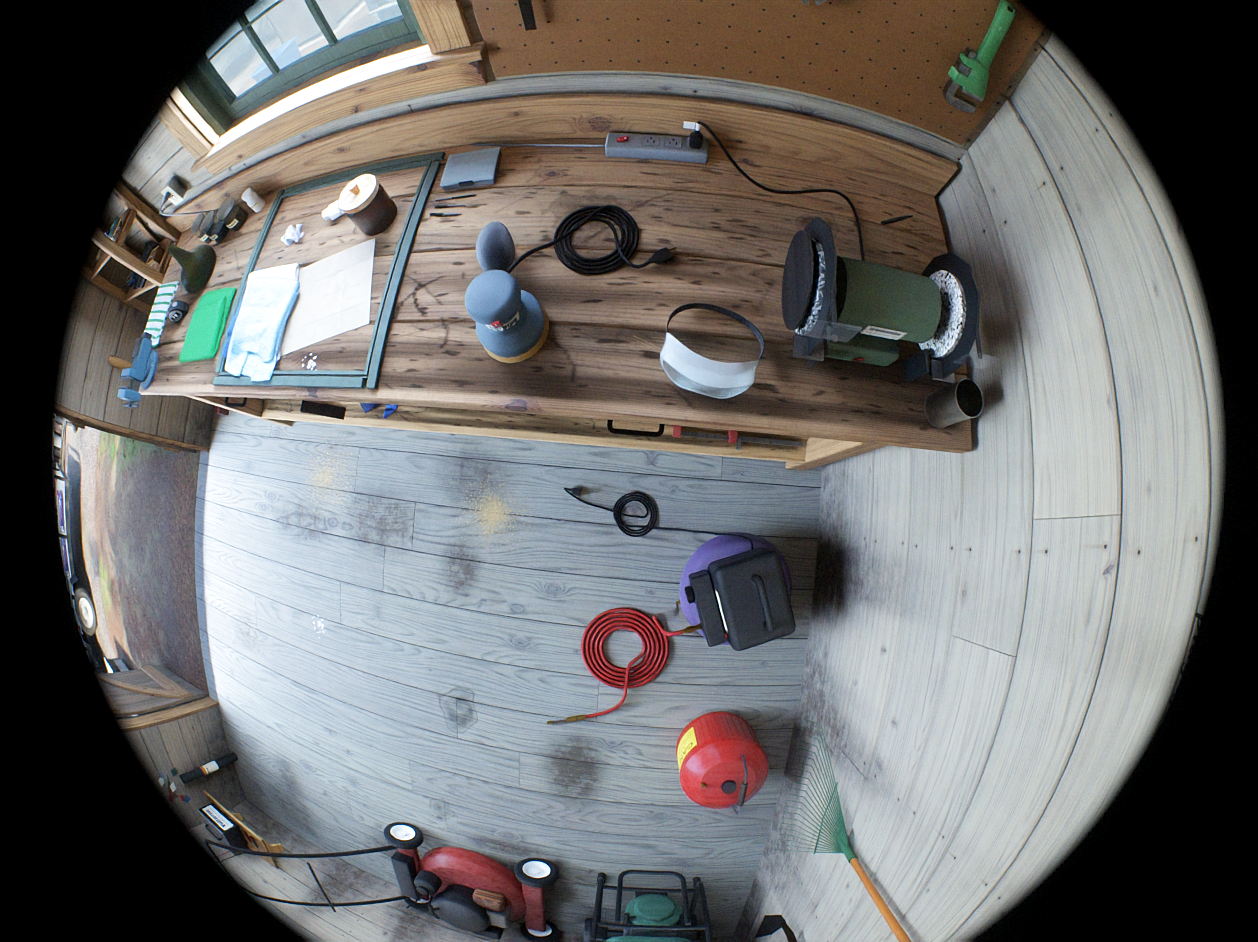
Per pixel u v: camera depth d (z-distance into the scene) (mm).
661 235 783
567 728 1505
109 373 847
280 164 744
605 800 1458
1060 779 298
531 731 1503
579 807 1453
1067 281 450
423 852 1397
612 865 1405
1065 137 338
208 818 773
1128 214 255
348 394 751
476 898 1132
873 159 749
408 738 1491
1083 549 420
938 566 826
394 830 1329
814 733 1296
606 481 1626
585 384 746
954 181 733
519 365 752
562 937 1265
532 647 1549
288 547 1600
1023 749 417
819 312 586
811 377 745
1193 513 183
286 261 800
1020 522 584
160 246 853
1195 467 186
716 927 1324
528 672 1536
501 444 1648
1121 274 316
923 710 752
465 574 1586
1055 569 477
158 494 1634
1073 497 458
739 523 1601
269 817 1348
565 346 755
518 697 1522
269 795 1398
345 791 1437
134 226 665
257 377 745
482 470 1636
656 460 1634
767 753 1479
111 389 878
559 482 1627
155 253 797
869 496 1209
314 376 746
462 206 801
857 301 586
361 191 694
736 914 1339
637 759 1485
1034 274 534
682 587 1433
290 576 1582
